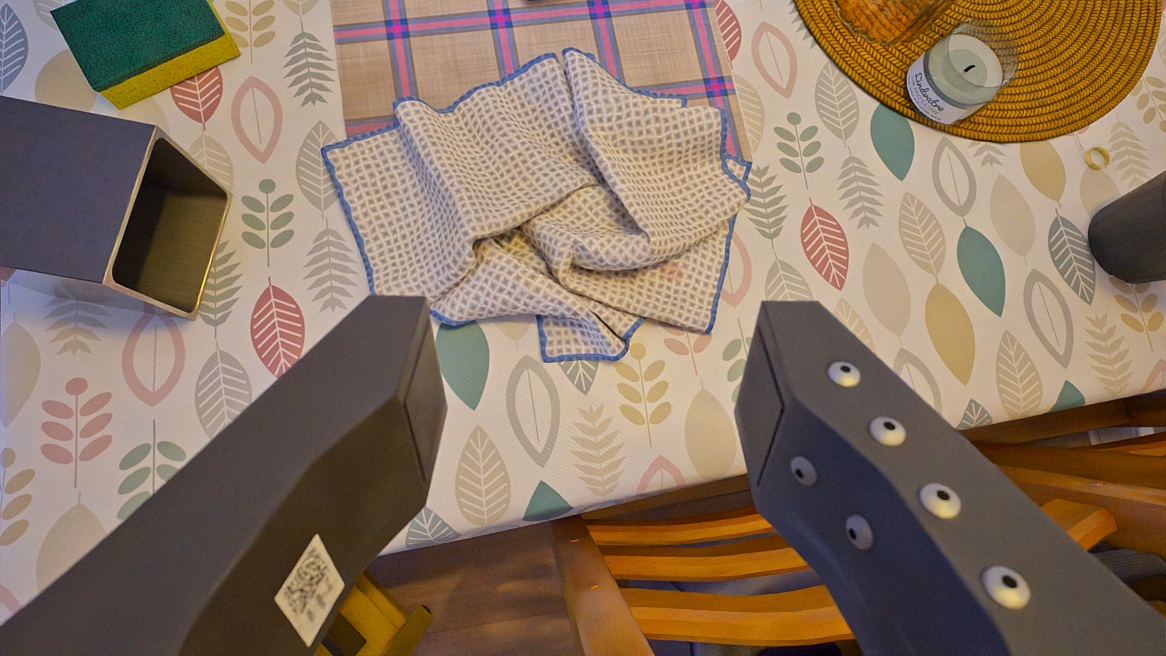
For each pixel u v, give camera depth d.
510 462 0.448
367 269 0.464
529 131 0.491
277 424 0.074
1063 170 0.542
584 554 0.468
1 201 0.353
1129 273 0.509
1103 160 0.548
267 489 0.067
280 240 0.466
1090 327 0.512
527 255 0.470
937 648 0.066
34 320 0.436
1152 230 0.469
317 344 0.085
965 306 0.507
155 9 0.457
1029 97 0.548
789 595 0.380
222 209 0.461
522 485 0.446
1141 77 0.570
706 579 0.474
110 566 0.060
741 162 0.507
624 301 0.459
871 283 0.504
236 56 0.491
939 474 0.070
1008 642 0.056
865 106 0.536
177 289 0.445
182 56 0.461
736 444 0.466
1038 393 0.497
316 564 0.075
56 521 0.406
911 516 0.067
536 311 0.447
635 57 0.520
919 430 0.075
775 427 0.085
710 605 0.372
